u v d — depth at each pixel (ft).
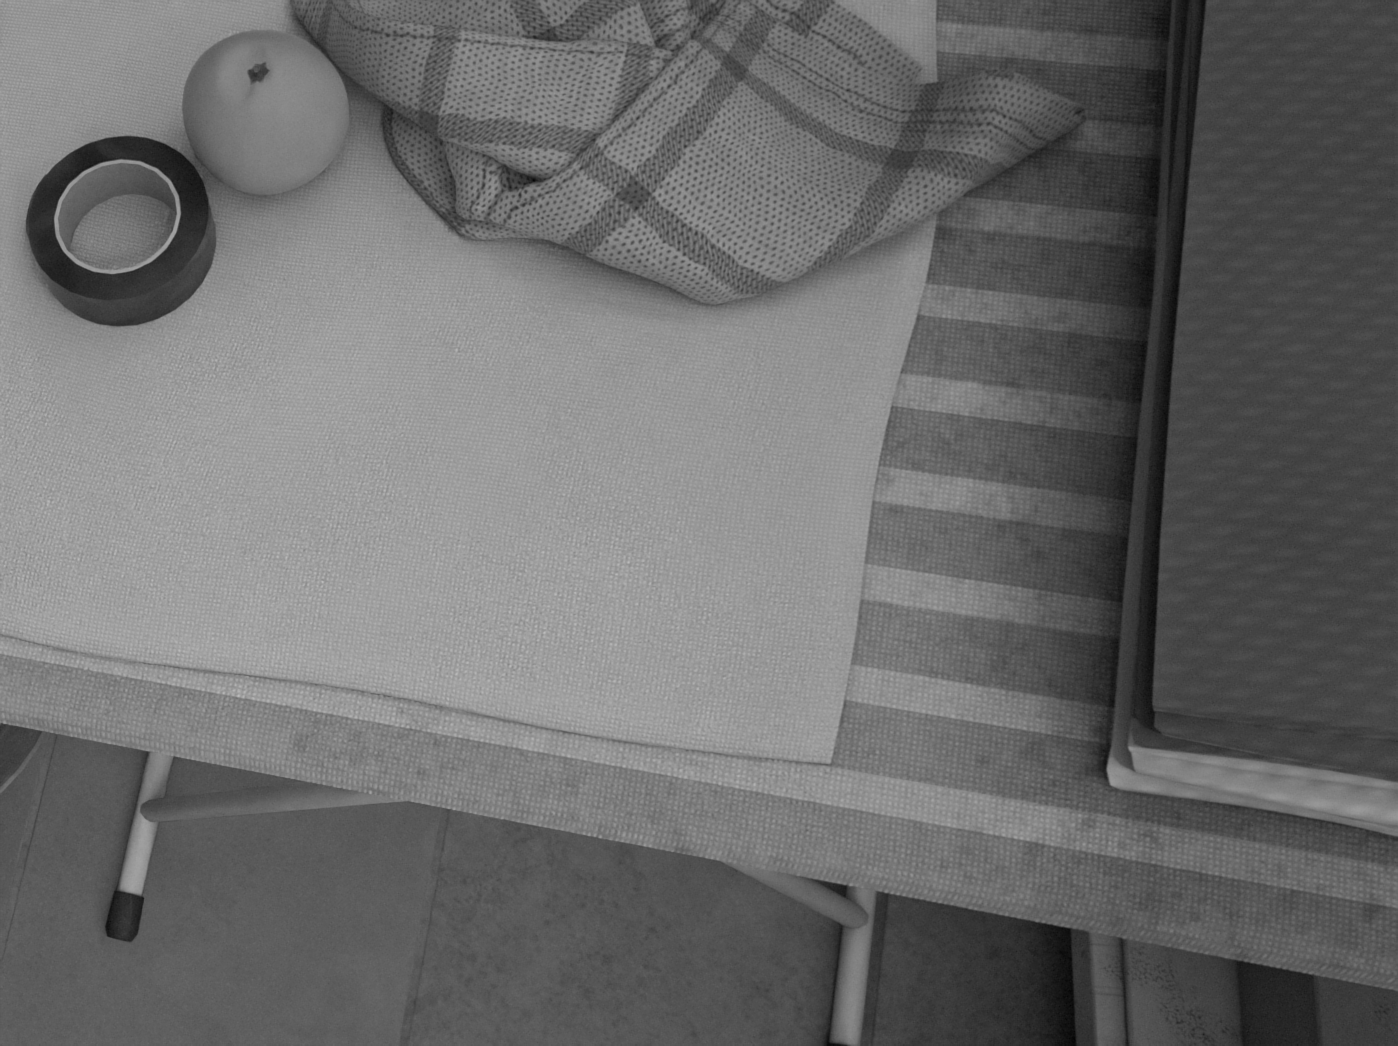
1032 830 1.480
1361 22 1.493
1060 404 1.586
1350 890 1.424
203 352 1.749
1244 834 1.450
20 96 1.879
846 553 1.574
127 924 4.405
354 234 1.759
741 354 1.648
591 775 1.558
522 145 1.640
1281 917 1.427
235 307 1.758
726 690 1.555
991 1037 4.056
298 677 1.628
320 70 1.661
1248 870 1.441
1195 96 1.527
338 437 1.696
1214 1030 3.530
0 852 4.605
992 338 1.615
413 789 1.589
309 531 1.670
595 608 1.598
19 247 1.823
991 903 1.480
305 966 4.378
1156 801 1.470
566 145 1.633
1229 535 1.390
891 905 4.181
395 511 1.661
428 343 1.709
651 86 1.631
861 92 1.687
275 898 4.442
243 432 1.715
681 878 4.285
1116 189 1.638
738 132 1.638
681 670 1.568
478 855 4.387
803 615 1.564
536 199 1.650
